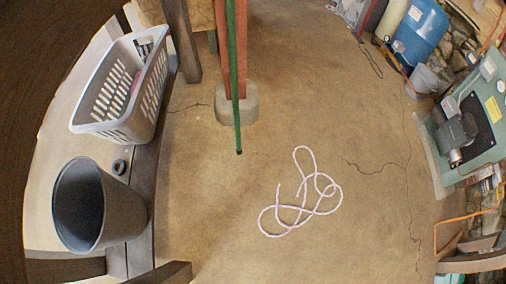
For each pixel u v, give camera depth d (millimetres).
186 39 698
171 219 670
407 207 675
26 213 525
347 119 895
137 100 425
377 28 1227
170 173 756
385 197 708
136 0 571
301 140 836
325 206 703
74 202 357
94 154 781
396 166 777
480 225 378
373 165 782
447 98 504
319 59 1106
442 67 848
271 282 567
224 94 795
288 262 604
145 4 670
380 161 791
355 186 738
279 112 901
